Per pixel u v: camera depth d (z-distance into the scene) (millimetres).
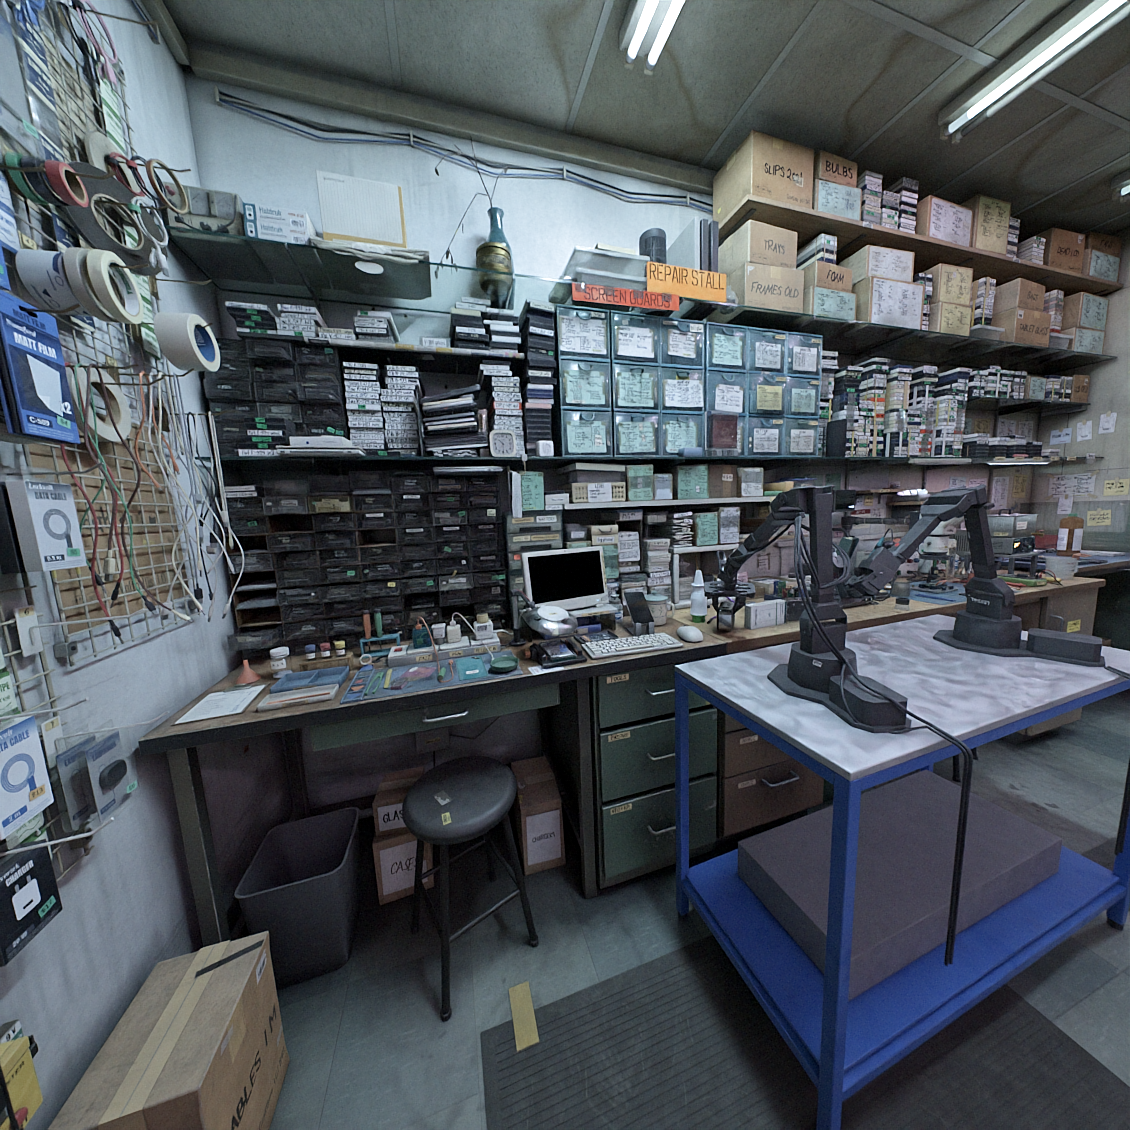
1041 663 956
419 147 1363
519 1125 758
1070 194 1921
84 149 788
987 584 1056
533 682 1010
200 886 879
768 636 1228
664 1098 784
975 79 1370
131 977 742
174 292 1036
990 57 1299
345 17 1128
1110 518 2317
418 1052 869
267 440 1081
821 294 1617
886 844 1050
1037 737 1890
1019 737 1848
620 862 1184
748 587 1233
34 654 618
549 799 1287
